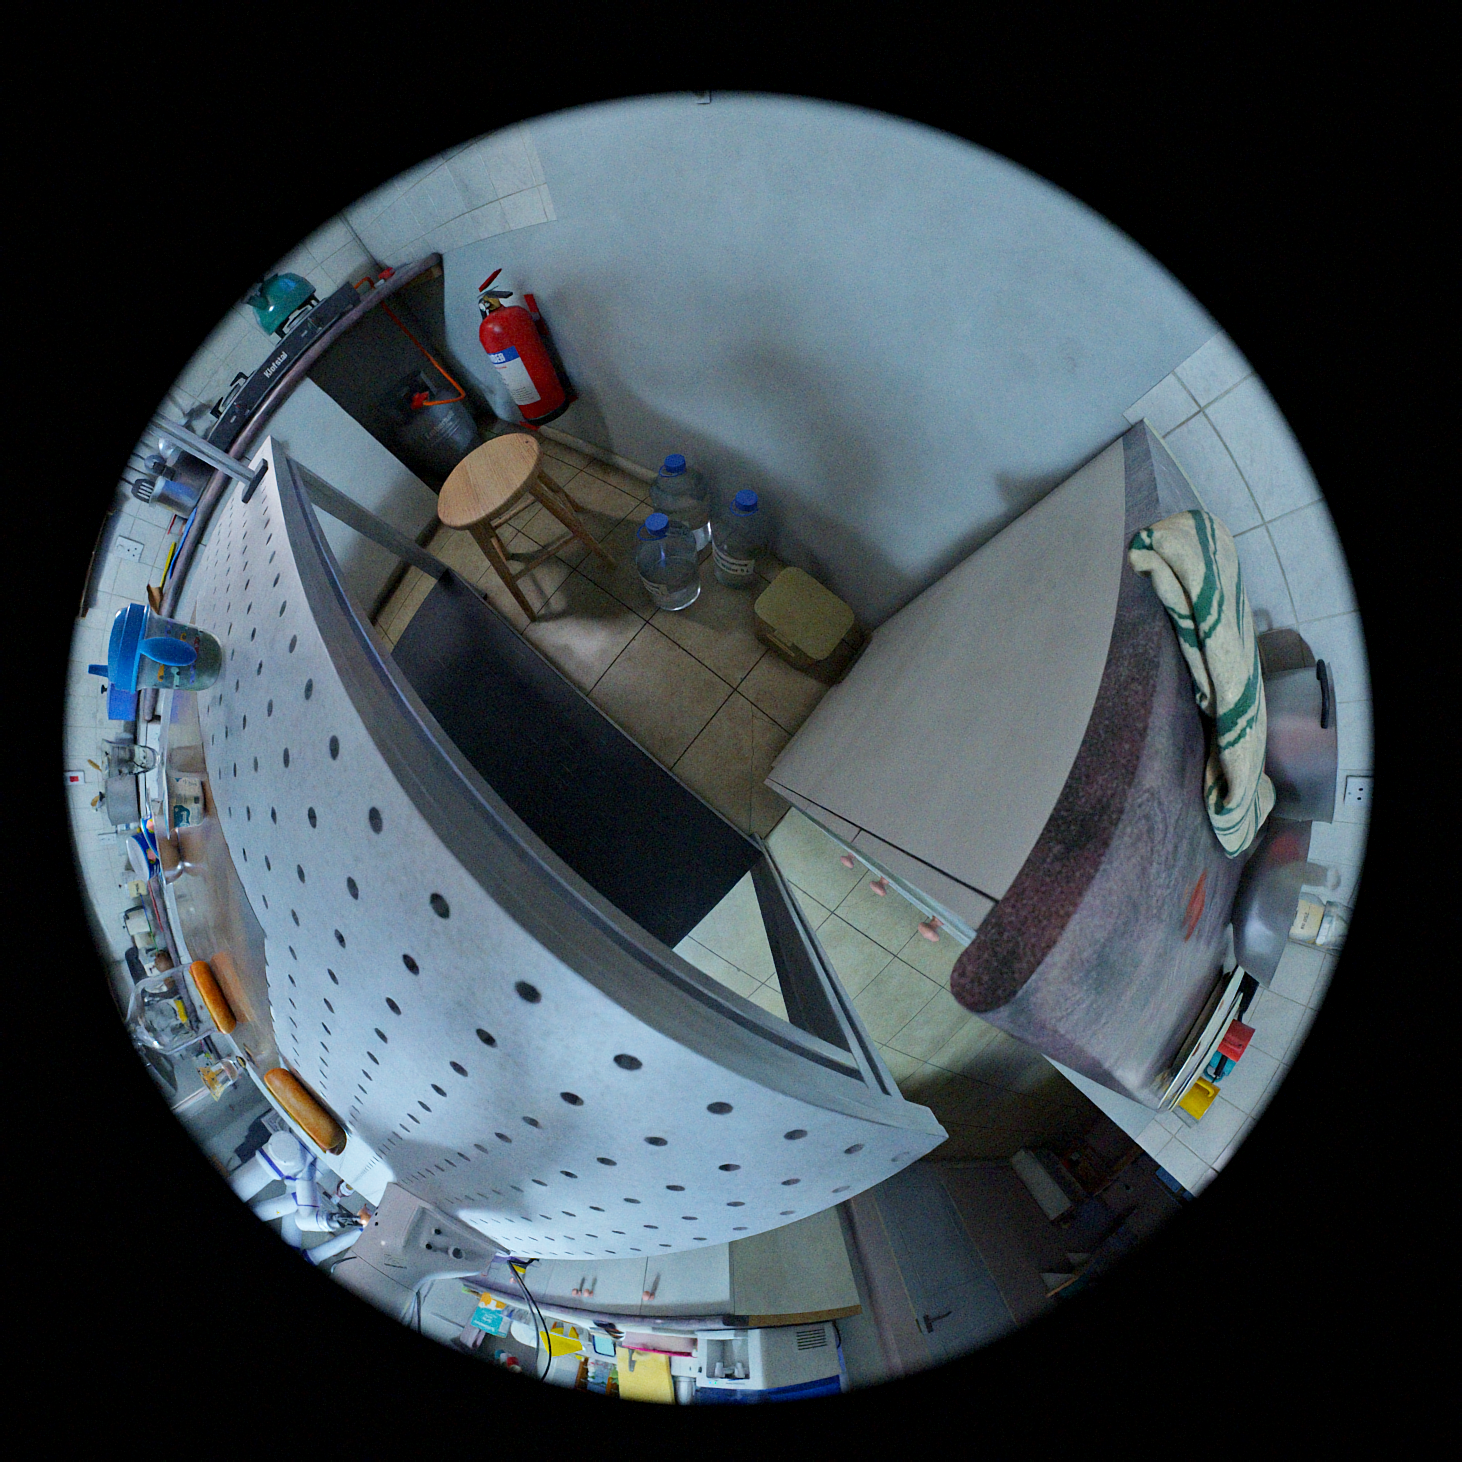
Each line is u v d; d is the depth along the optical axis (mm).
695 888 735
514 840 166
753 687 976
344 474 467
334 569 173
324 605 122
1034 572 233
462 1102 102
